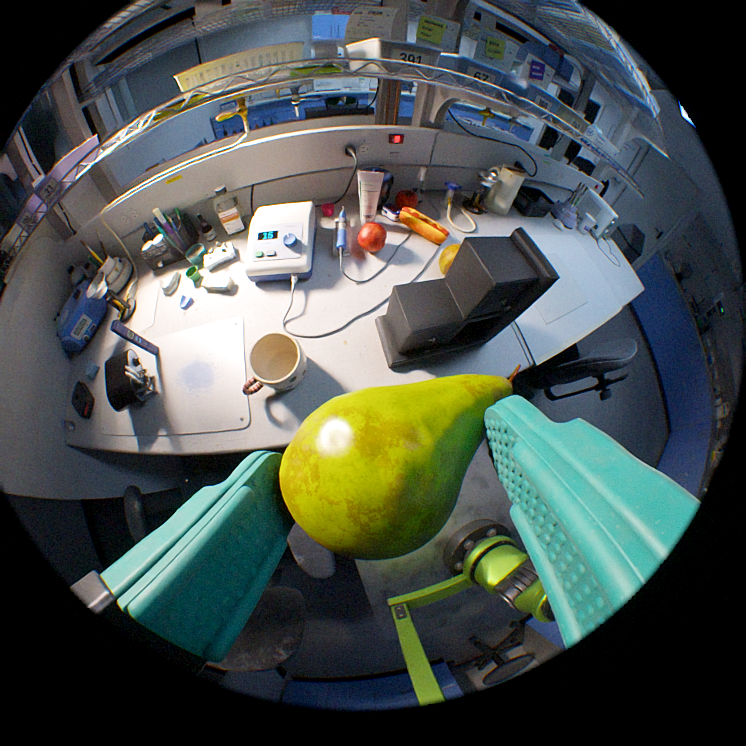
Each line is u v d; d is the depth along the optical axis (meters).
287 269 0.461
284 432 0.353
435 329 0.327
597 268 0.582
